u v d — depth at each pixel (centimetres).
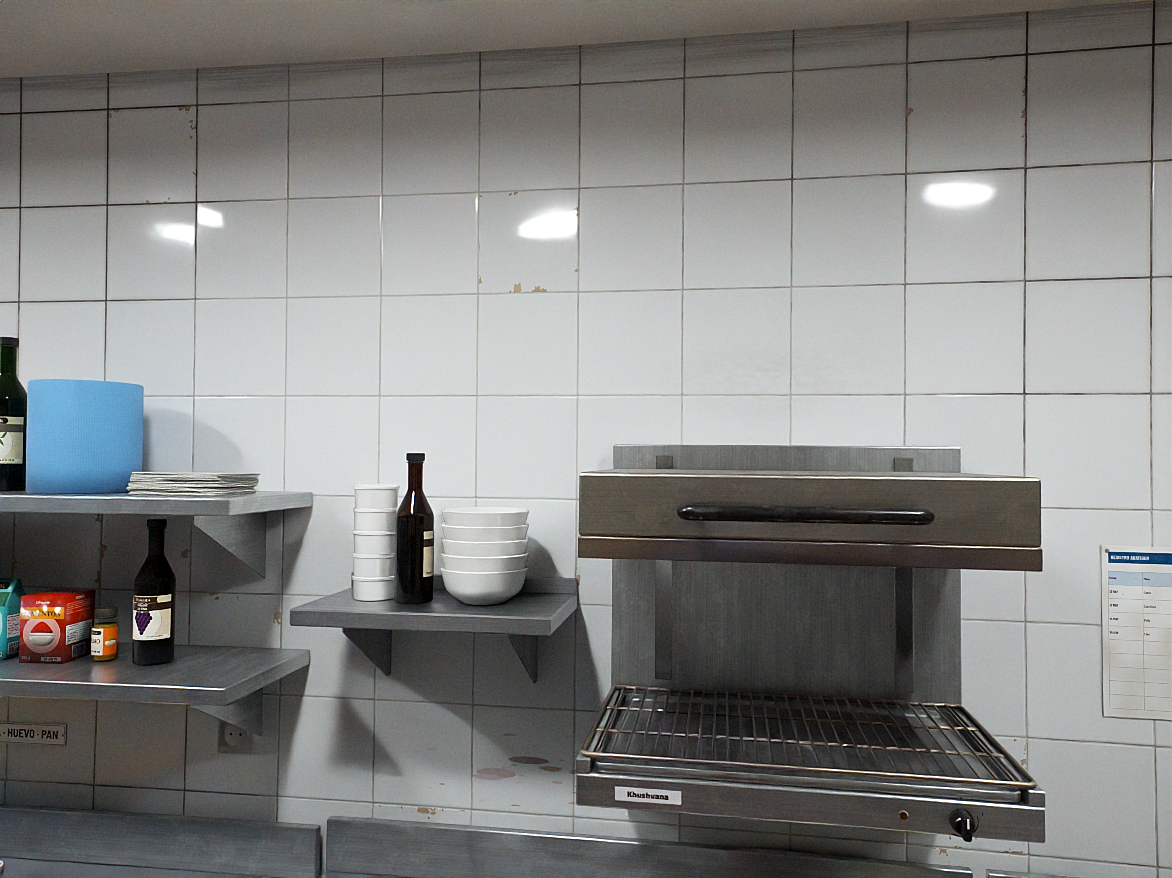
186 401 178.7
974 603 153.8
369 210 173.3
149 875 170.2
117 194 182.1
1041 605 152.1
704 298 162.4
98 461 158.3
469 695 167.9
